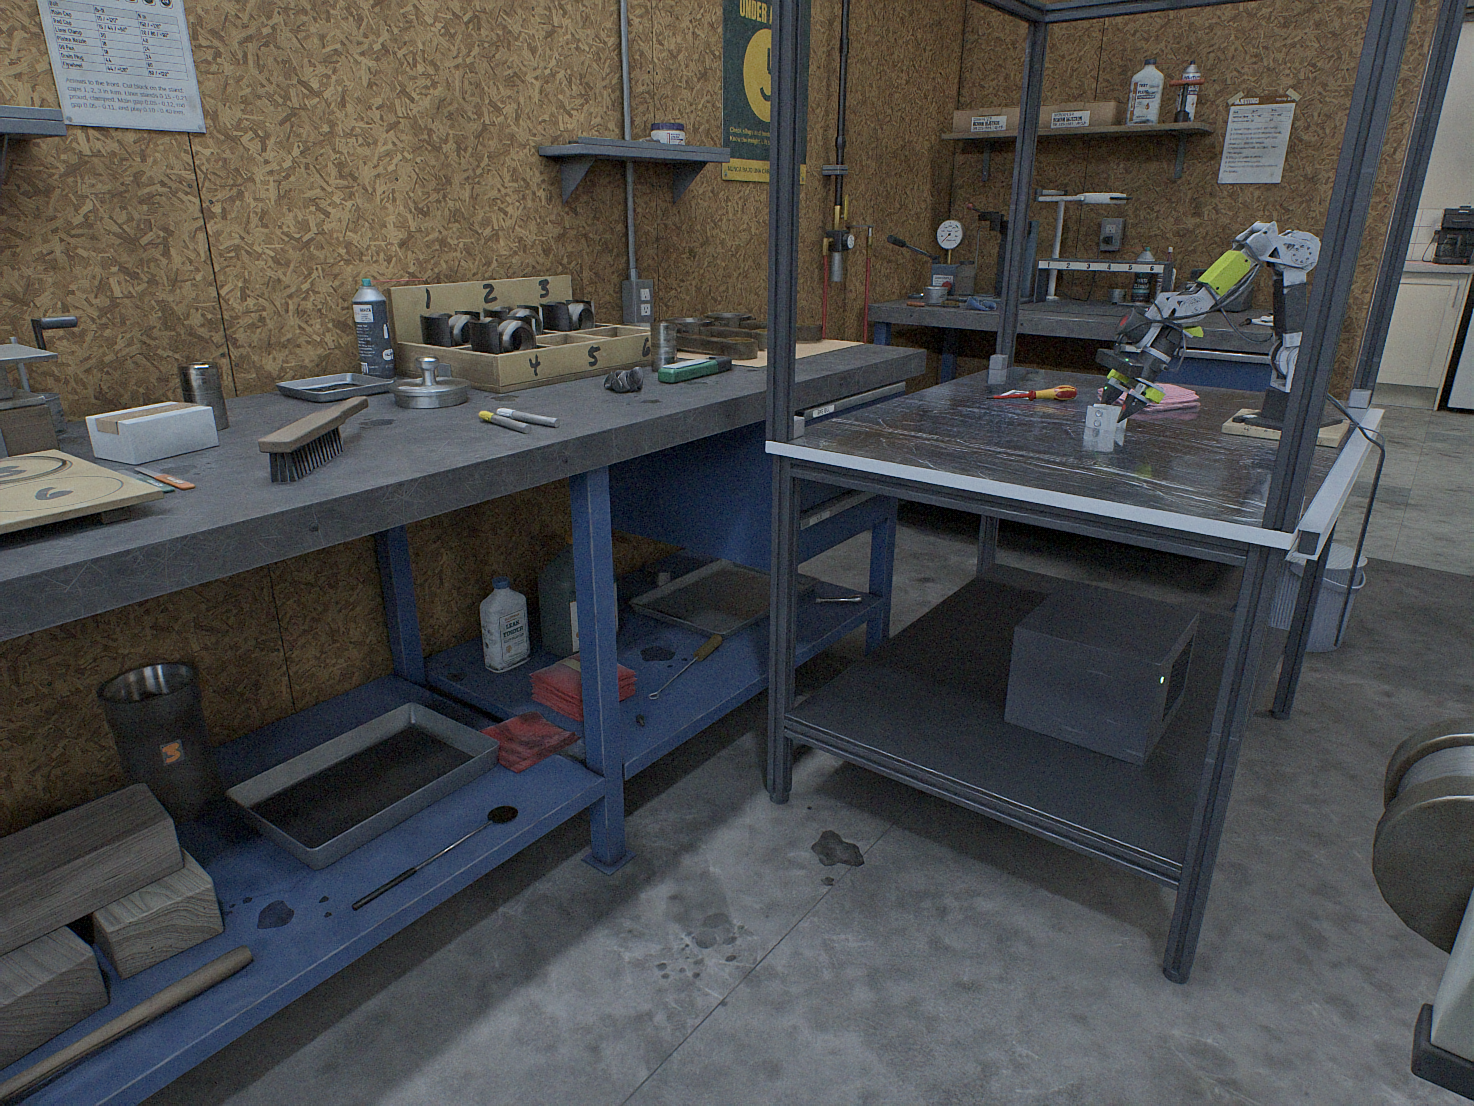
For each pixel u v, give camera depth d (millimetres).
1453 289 5841
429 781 1751
